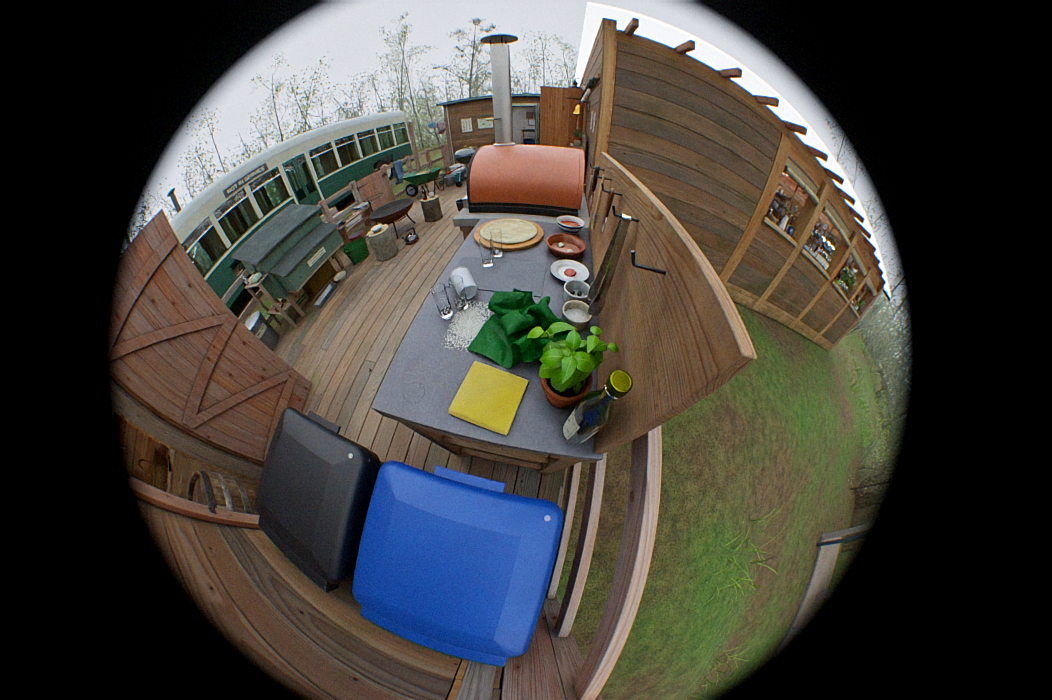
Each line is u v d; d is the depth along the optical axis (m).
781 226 0.982
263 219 2.248
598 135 1.193
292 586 0.209
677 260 0.216
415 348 0.638
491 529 0.394
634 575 0.267
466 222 1.228
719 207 1.265
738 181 0.937
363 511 0.470
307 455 0.461
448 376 0.585
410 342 0.651
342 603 0.279
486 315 0.696
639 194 0.325
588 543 0.584
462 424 0.515
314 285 2.218
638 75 0.584
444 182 4.383
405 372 0.595
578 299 0.674
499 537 0.383
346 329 1.914
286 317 1.812
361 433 1.363
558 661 0.227
